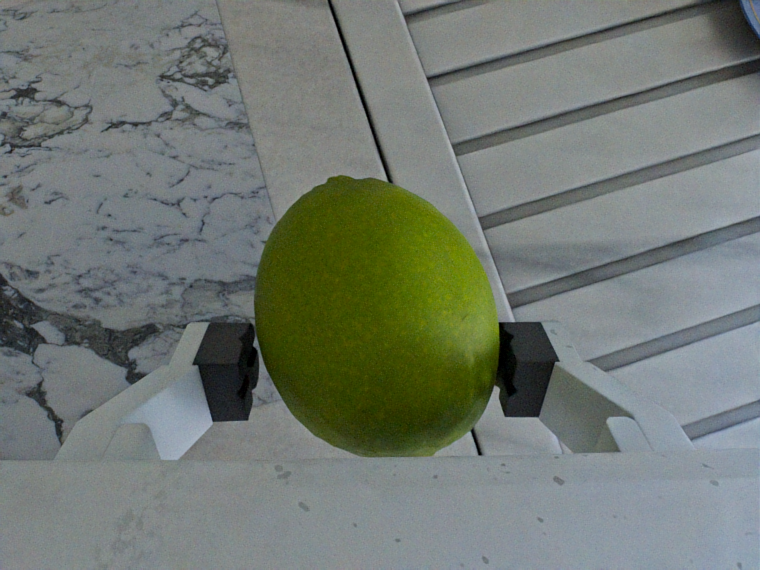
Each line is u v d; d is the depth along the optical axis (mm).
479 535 64
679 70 288
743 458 76
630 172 281
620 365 260
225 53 285
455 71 295
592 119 282
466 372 98
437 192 267
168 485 69
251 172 270
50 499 67
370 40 287
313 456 242
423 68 291
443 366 95
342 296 94
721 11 295
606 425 91
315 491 69
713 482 71
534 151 279
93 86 282
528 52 297
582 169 276
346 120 277
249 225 264
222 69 283
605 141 279
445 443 106
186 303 256
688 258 265
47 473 71
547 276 265
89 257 262
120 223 266
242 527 64
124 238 264
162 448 100
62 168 273
